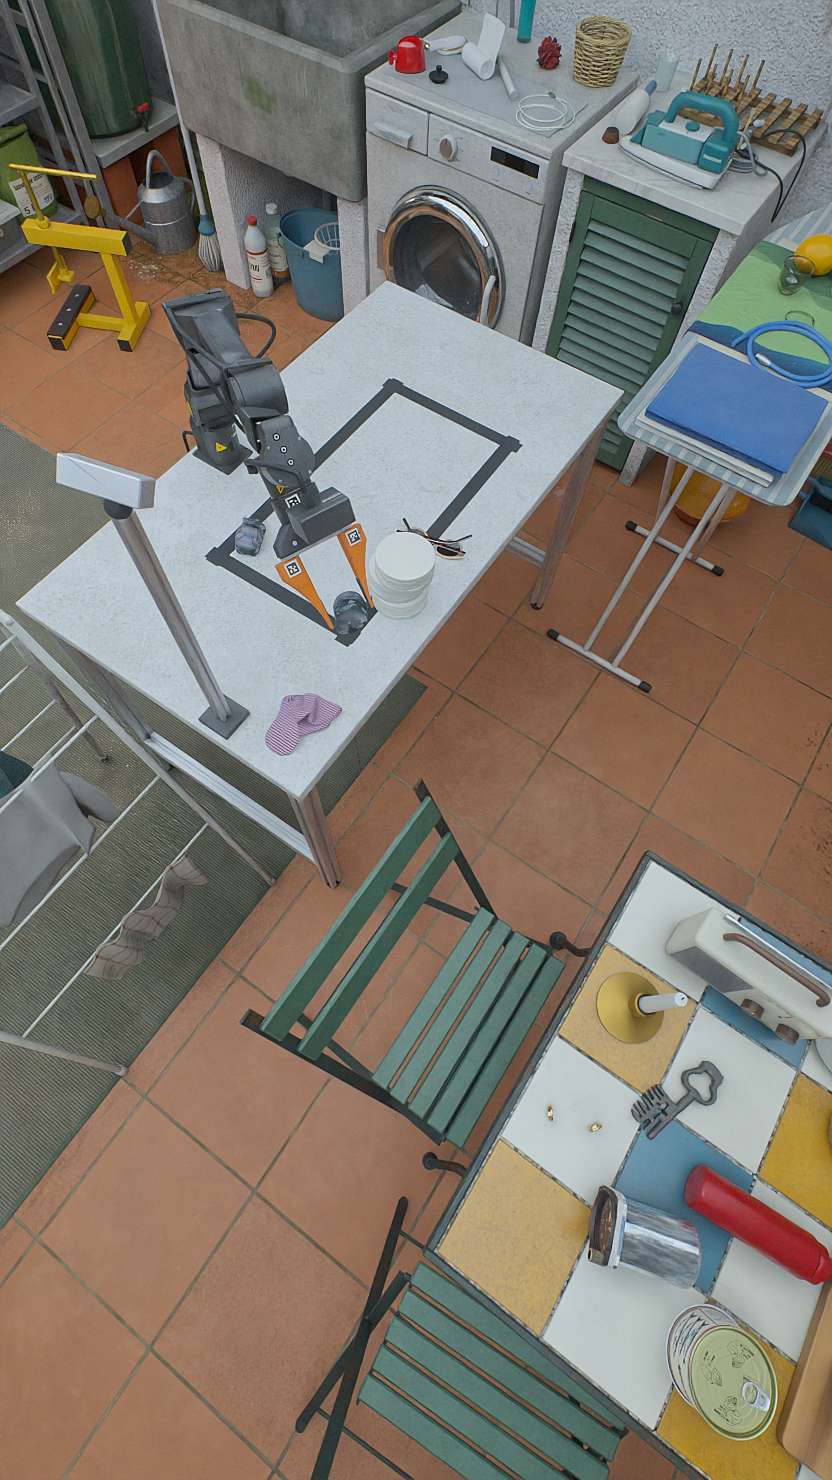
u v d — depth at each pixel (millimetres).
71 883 1759
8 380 2519
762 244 1537
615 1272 871
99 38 2412
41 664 2023
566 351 2164
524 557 2008
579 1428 1011
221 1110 1561
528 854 1835
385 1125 1559
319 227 2504
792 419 1241
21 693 1981
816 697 2069
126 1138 1531
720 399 1256
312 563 1251
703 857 1848
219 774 1897
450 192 1965
